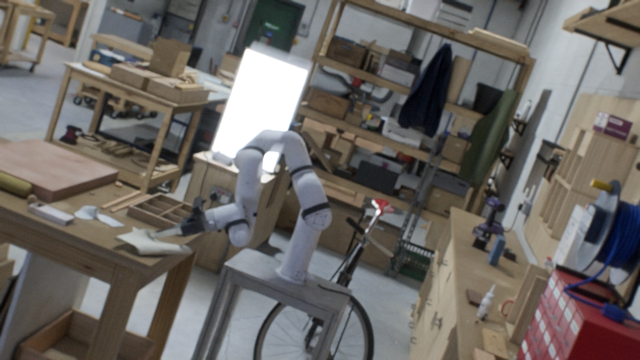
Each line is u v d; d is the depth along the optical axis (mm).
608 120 3554
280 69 5716
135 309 4566
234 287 3189
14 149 3208
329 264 6852
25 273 2779
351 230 7271
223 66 12174
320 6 14427
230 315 3203
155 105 6370
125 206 3146
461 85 7082
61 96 6463
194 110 6986
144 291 4864
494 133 6858
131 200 3277
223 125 5806
